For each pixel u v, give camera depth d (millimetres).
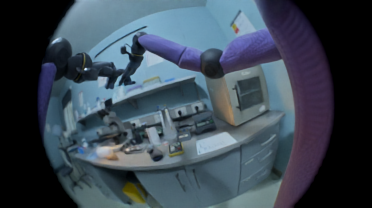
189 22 953
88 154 436
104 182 389
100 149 592
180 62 234
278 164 446
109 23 667
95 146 606
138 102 963
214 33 971
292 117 357
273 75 504
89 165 373
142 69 953
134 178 532
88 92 917
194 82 957
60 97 818
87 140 933
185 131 580
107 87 190
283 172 327
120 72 198
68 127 947
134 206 458
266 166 432
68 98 848
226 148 363
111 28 790
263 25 359
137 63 295
